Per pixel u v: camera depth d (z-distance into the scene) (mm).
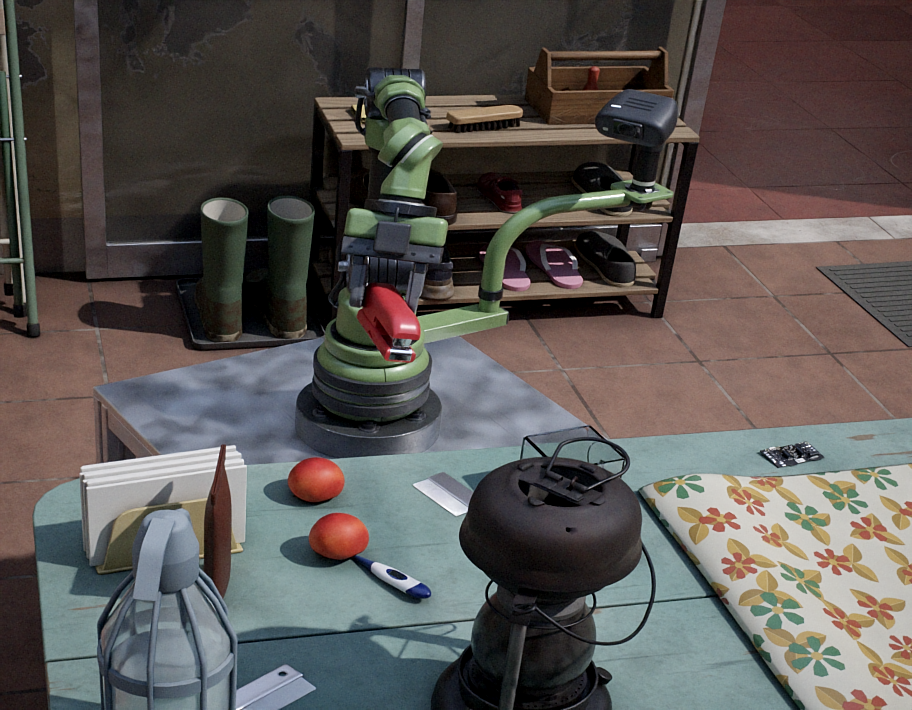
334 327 1983
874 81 5349
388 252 1577
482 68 3590
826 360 3527
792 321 3688
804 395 3378
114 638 1226
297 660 1477
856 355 3559
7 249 3413
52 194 3526
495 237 2047
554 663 1337
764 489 1783
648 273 3673
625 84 3550
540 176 3650
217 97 3423
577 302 3697
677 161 3782
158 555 1164
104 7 3247
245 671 1458
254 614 1533
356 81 3476
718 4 3558
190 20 3306
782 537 1701
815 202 4350
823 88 5243
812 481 1814
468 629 1535
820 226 4203
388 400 1967
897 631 1575
